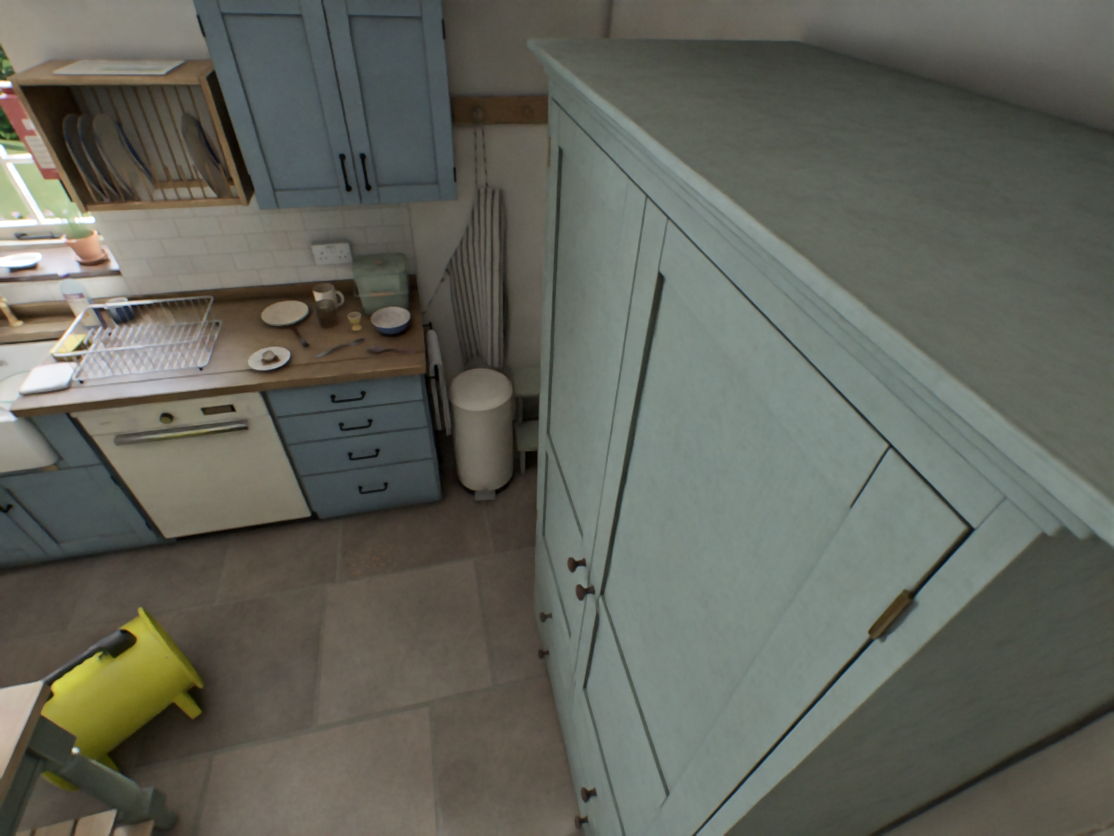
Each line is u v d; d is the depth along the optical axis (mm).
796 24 1083
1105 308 304
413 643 2200
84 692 1664
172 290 2271
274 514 2454
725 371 529
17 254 2235
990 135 579
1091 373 256
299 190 1845
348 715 1993
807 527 436
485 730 1973
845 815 812
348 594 2350
